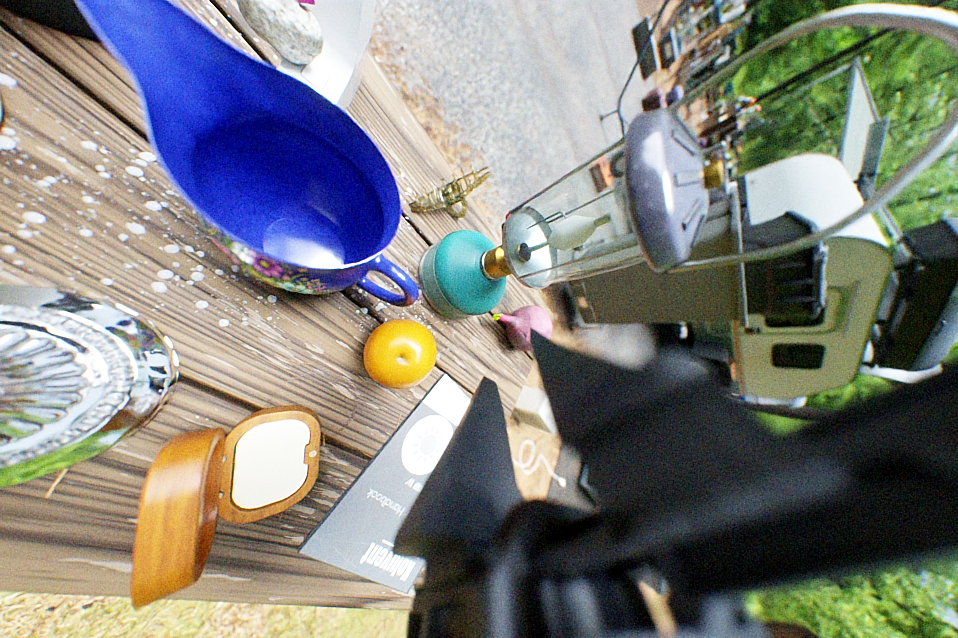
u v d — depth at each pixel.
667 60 4.423
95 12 0.074
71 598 0.432
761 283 1.544
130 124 0.151
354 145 0.136
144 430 0.146
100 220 0.139
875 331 2.274
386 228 0.152
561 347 0.070
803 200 1.971
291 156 0.155
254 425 0.163
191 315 0.160
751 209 2.235
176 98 0.093
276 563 0.182
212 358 0.166
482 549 0.077
